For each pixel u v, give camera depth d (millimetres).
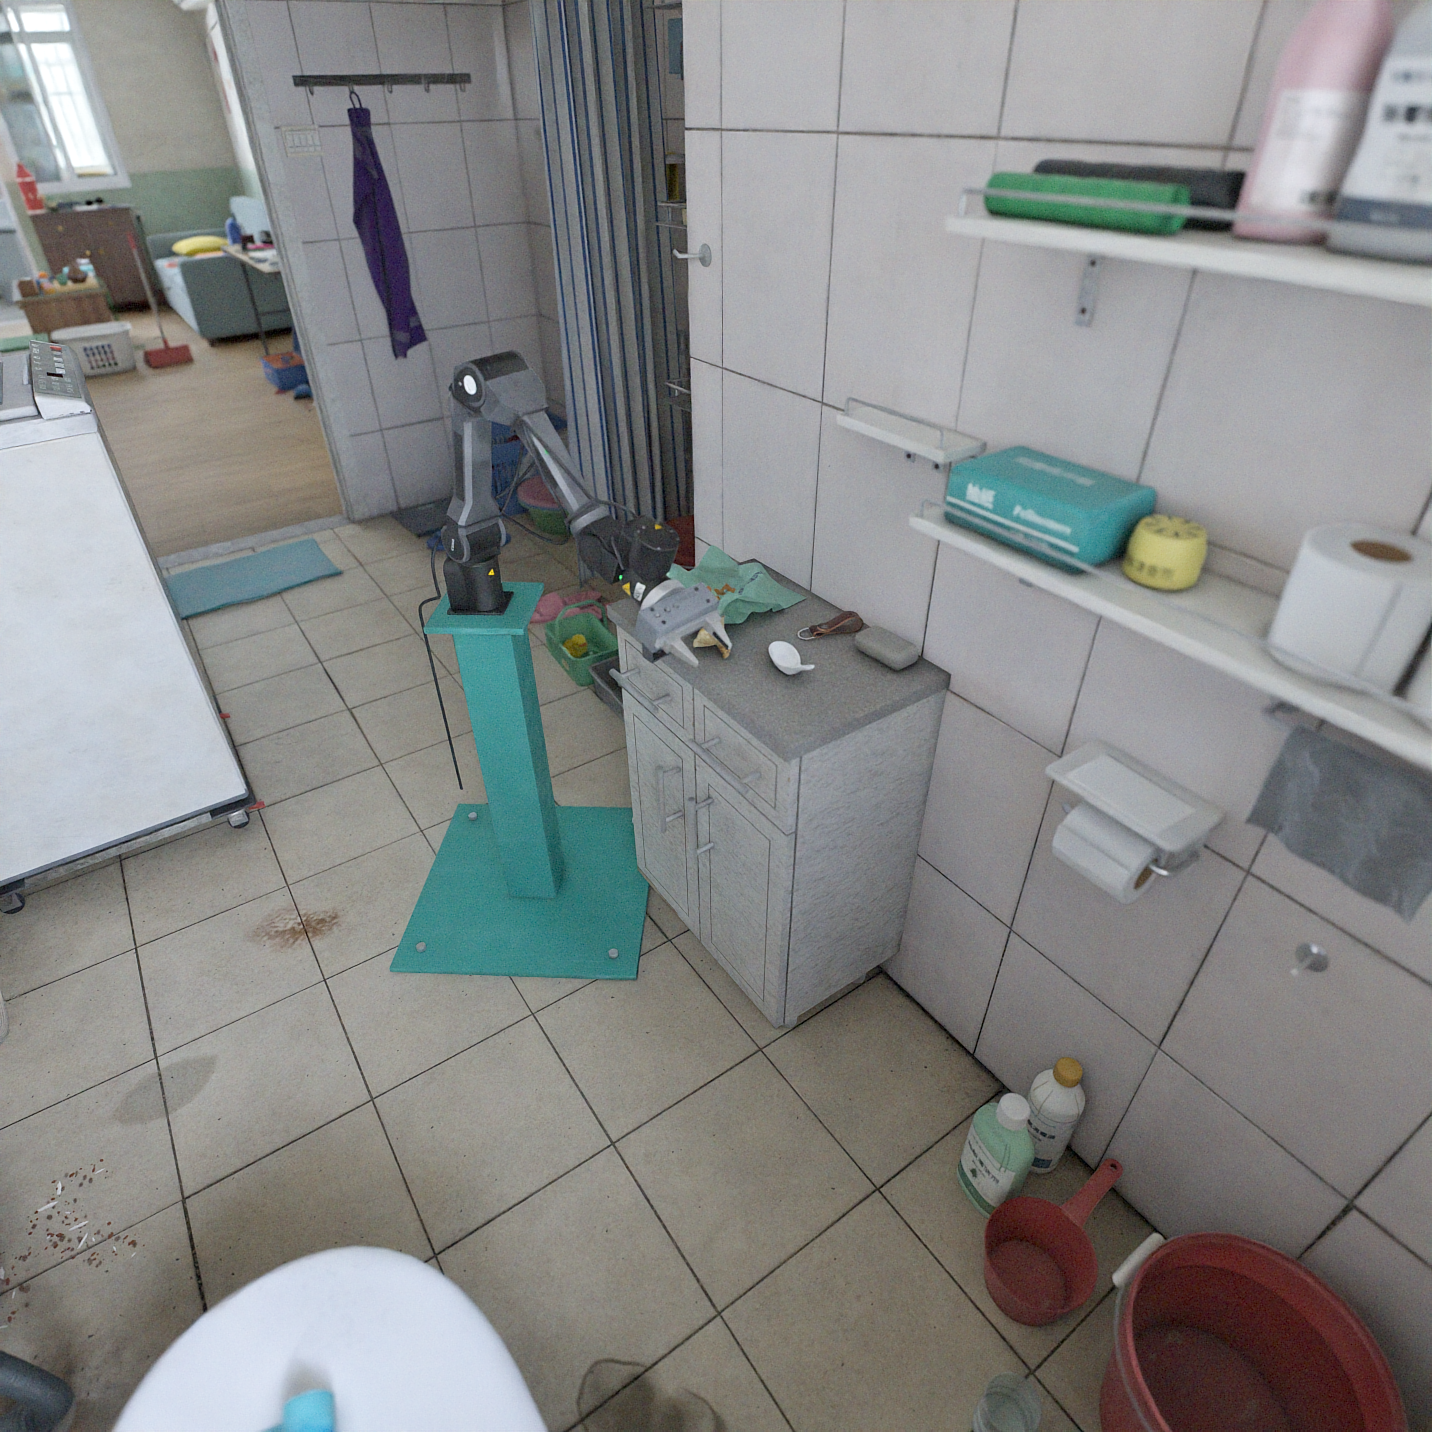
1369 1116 916
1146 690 972
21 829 1673
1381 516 722
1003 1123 1173
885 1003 1595
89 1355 1137
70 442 1426
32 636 1529
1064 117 825
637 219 2203
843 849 1290
